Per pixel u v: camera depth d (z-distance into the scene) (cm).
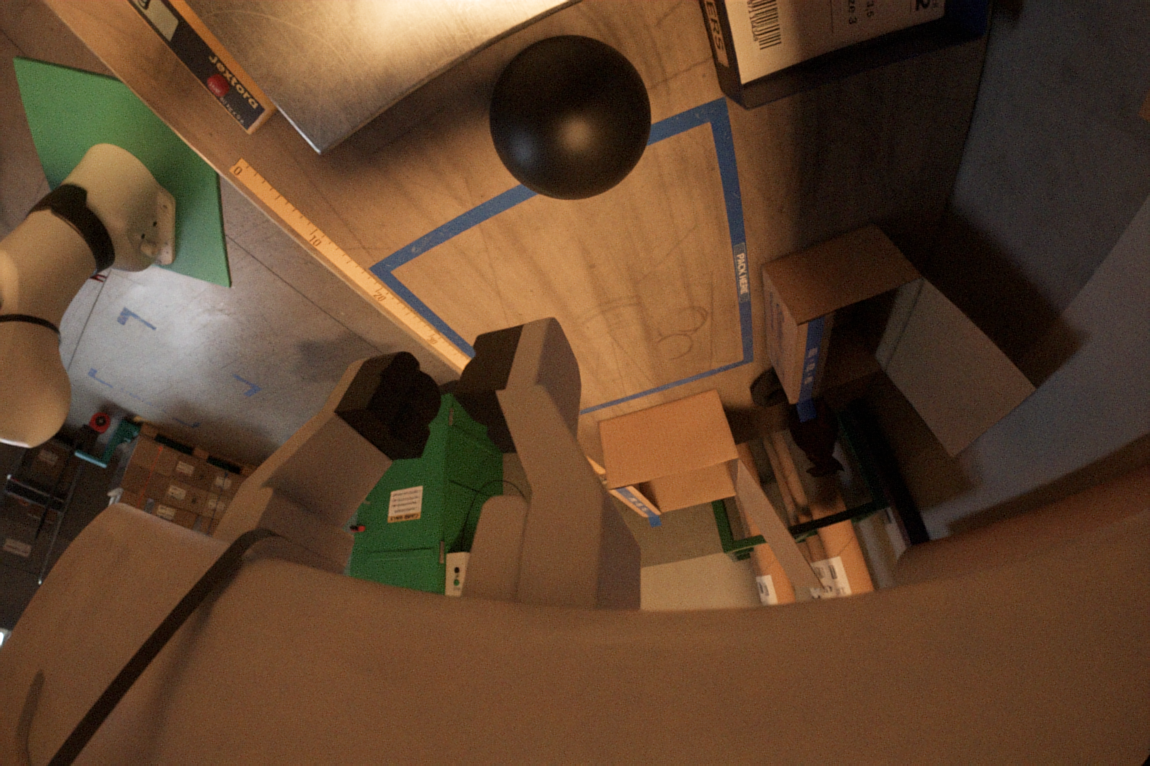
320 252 36.6
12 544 184.8
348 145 28.2
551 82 19.1
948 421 36.5
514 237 38.1
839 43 22.7
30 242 22.2
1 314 19.0
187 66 18.7
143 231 37.4
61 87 23.4
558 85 19.0
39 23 44.4
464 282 42.5
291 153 27.7
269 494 5.3
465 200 34.1
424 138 28.8
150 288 135.5
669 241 40.0
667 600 156.9
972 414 31.6
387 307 44.3
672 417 68.2
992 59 20.8
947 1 18.2
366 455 7.1
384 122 27.2
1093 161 15.3
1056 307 23.6
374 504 189.7
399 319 46.3
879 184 34.1
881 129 28.9
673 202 36.0
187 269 50.2
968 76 23.2
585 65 18.9
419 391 7.8
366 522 185.2
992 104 23.3
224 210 114.5
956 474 47.4
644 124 21.9
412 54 20.2
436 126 28.1
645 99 21.4
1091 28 10.5
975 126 26.7
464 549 172.3
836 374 51.5
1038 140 20.0
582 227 37.8
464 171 31.7
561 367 6.3
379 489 194.0
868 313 47.6
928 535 58.8
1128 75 9.5
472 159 30.9
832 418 72.0
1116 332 17.1
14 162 70.3
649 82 26.5
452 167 31.3
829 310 36.2
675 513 178.0
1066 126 16.6
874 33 21.6
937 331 33.3
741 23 22.2
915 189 34.3
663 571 165.1
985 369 27.7
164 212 40.5
